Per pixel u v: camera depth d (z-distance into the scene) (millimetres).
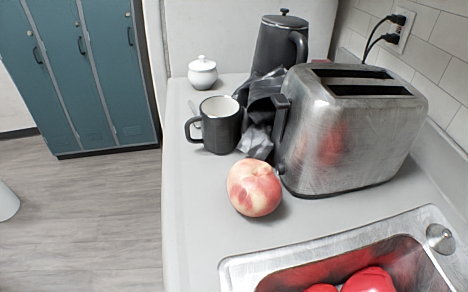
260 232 373
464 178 381
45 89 1232
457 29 365
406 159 511
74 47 1128
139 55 1279
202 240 358
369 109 306
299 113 343
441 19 392
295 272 343
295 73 366
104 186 1522
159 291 1062
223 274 316
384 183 454
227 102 491
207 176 454
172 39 677
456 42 373
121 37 1177
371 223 382
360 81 362
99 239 1232
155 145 1794
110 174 1605
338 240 360
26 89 1188
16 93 1562
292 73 370
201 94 671
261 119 458
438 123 450
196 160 483
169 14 622
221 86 710
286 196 427
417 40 466
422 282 339
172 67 740
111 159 1713
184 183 438
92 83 1311
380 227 375
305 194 411
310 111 321
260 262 333
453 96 402
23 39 1000
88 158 1705
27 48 1037
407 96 342
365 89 362
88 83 1303
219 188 434
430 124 459
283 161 418
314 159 355
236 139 489
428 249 338
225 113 511
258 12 672
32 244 1127
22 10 912
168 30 655
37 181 1487
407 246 375
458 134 401
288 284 377
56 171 1579
